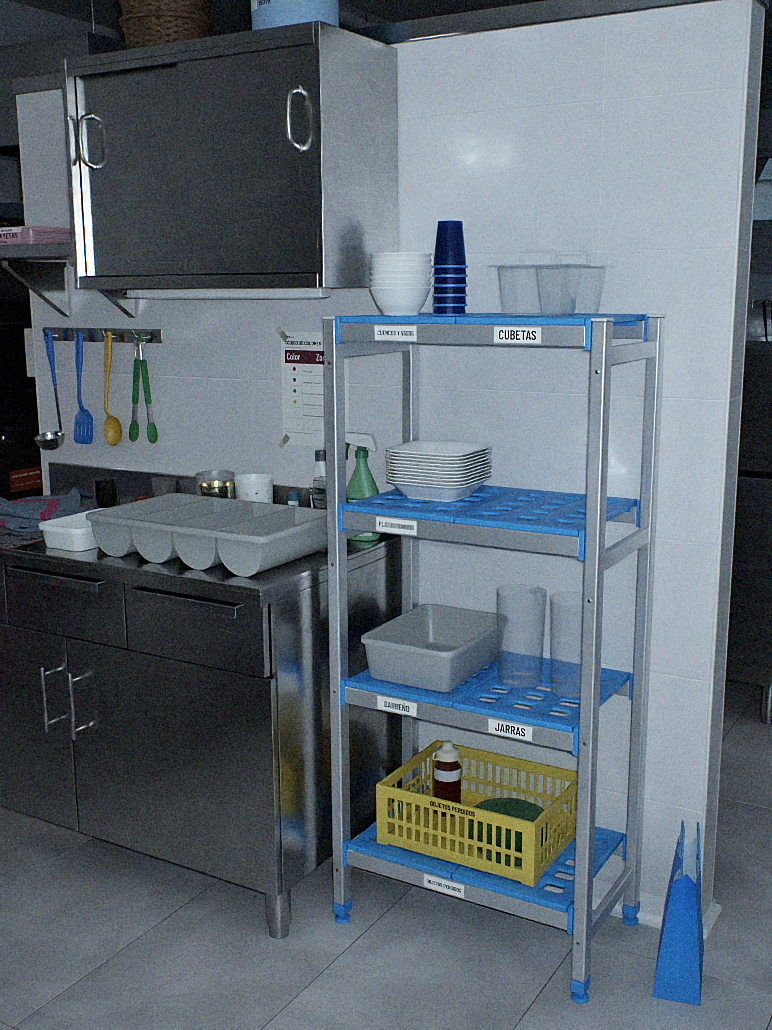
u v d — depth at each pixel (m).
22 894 2.804
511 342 2.173
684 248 2.348
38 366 3.396
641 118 2.346
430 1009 2.346
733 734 3.779
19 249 2.983
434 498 2.479
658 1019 2.309
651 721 2.576
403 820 2.565
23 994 2.404
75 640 2.689
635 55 2.330
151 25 2.627
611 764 2.647
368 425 2.827
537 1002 2.367
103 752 2.708
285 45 2.374
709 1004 2.356
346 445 2.752
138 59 2.580
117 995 2.399
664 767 2.579
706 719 2.507
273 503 2.998
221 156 2.519
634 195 2.382
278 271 2.495
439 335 2.251
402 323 2.293
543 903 2.363
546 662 2.644
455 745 2.801
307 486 2.959
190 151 2.560
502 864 2.448
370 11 5.705
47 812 2.857
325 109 2.371
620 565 2.547
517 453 2.629
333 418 2.417
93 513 2.624
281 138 2.429
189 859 2.621
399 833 2.642
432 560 2.801
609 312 2.455
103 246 2.775
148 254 2.705
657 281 2.390
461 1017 2.319
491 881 2.441
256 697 2.424
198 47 2.489
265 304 2.924
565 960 2.514
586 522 2.160
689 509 2.442
